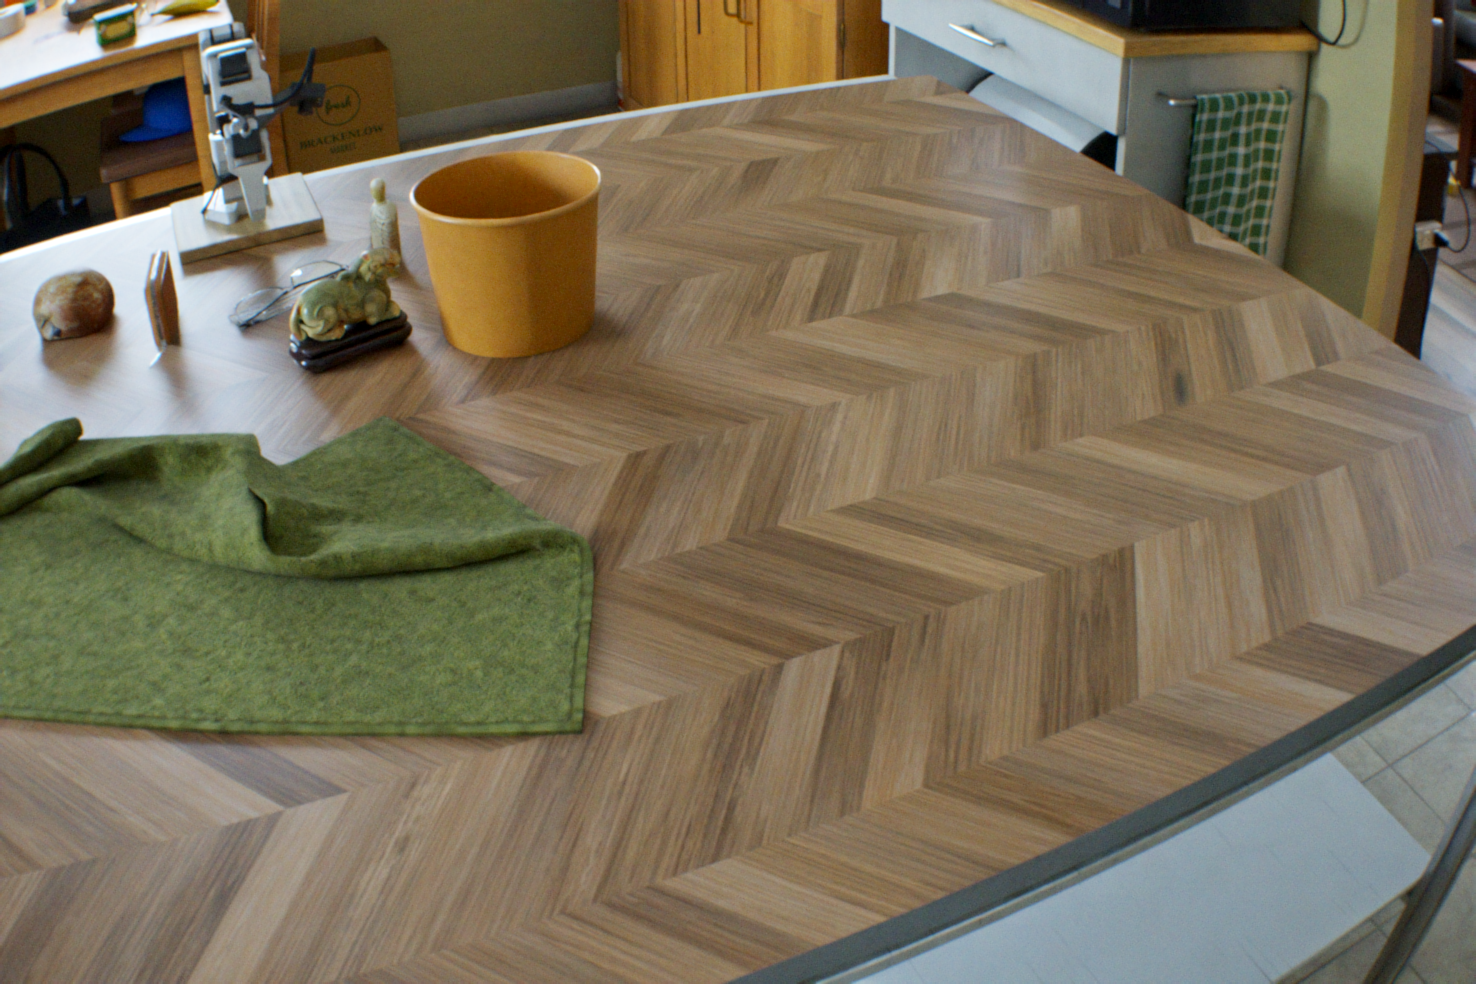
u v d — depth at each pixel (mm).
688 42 3275
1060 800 792
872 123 1795
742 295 1359
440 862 764
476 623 940
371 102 3661
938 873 750
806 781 815
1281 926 1282
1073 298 1347
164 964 689
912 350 1259
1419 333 2515
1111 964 1269
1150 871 1368
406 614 949
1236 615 928
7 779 805
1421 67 1841
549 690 882
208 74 1265
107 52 2408
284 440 1154
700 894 744
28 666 898
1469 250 3338
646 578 985
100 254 1533
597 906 737
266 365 1270
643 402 1190
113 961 687
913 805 795
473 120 4044
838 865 759
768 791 809
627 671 902
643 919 729
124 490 1085
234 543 988
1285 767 871
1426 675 896
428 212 1194
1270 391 1190
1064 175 1637
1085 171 1651
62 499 1062
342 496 1073
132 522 1028
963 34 2161
